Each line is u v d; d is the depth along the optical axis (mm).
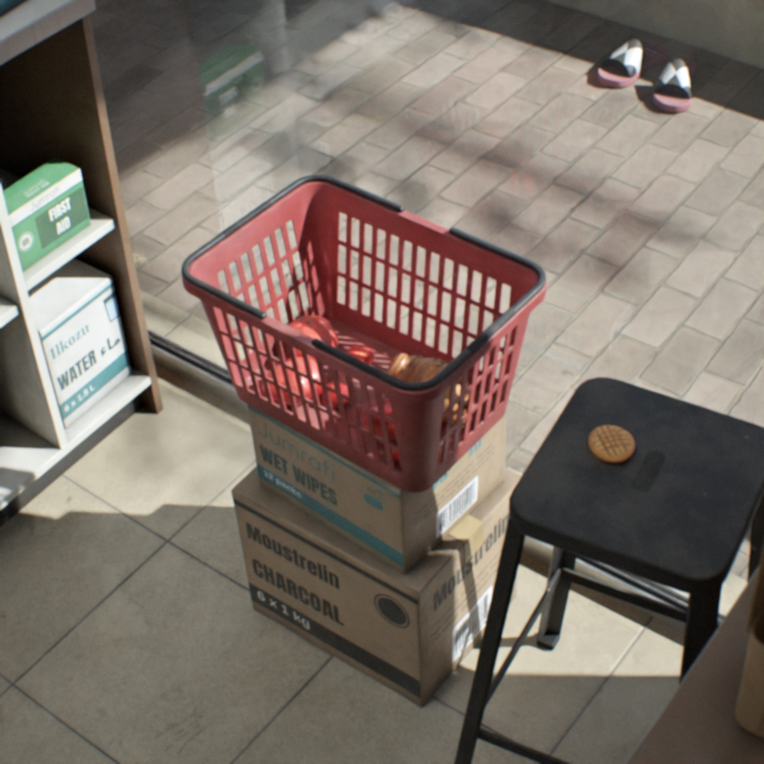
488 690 1738
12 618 2258
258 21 3880
